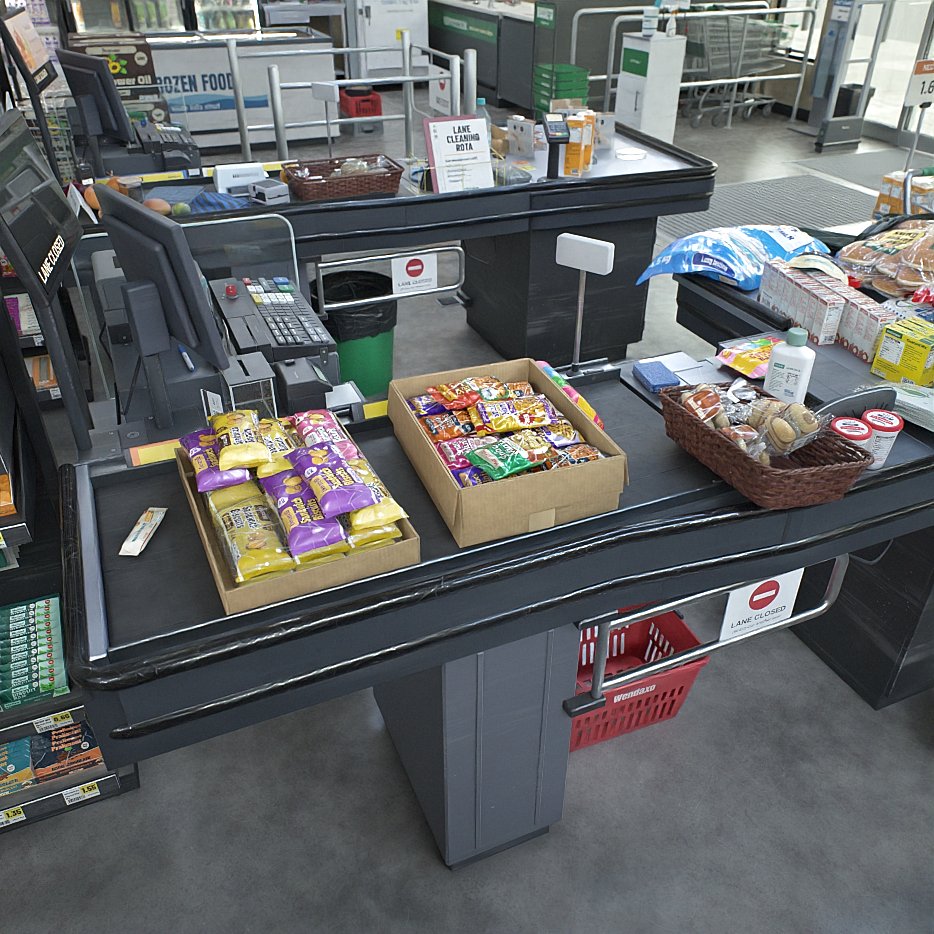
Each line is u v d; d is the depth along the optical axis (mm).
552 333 3673
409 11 9415
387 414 1734
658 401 1839
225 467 1380
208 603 1293
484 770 1654
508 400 1639
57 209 1573
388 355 3605
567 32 7973
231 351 1805
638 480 1580
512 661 1517
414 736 1796
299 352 1831
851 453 1484
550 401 1676
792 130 8131
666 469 1612
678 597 1594
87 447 1641
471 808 1703
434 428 1549
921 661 2100
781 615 1770
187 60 6790
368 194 3092
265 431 1516
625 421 1764
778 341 2007
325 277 3612
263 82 7092
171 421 1717
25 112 4440
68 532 1399
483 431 1511
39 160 1568
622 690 1978
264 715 1298
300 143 7498
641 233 3594
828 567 2225
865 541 1661
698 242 2434
